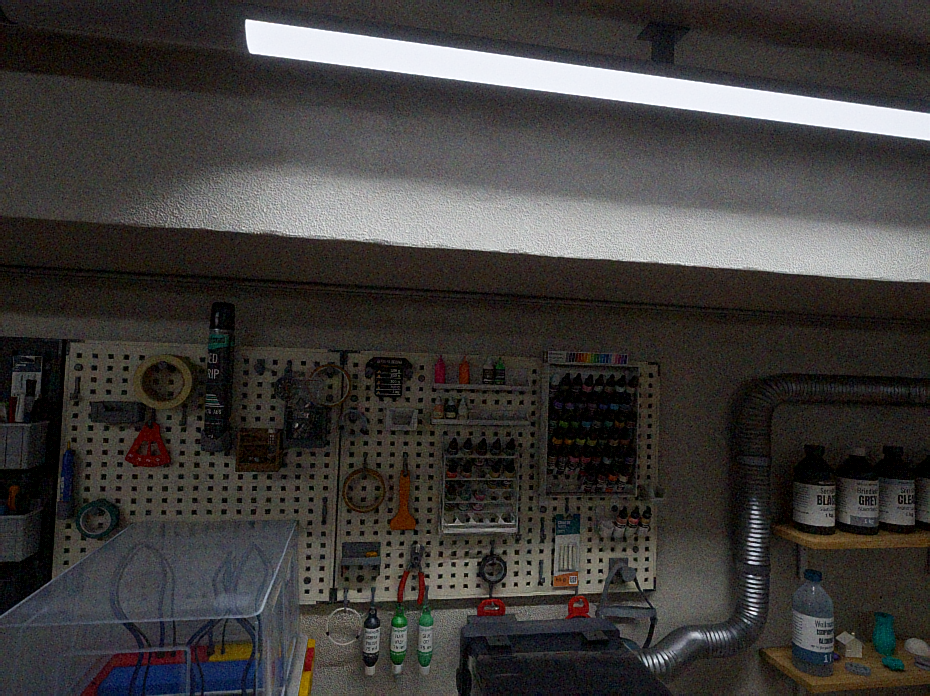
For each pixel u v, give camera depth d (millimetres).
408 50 725
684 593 1460
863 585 1557
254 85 842
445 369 1343
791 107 829
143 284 1253
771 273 1000
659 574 1450
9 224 826
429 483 1330
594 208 935
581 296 1381
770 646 1499
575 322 1433
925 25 781
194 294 1272
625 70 775
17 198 779
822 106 834
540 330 1415
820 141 1017
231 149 833
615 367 1421
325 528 1284
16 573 1170
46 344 1195
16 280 1208
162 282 1253
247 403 1263
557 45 859
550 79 767
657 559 1450
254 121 841
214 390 1195
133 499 1234
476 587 1363
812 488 1401
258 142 841
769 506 1415
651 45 851
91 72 802
